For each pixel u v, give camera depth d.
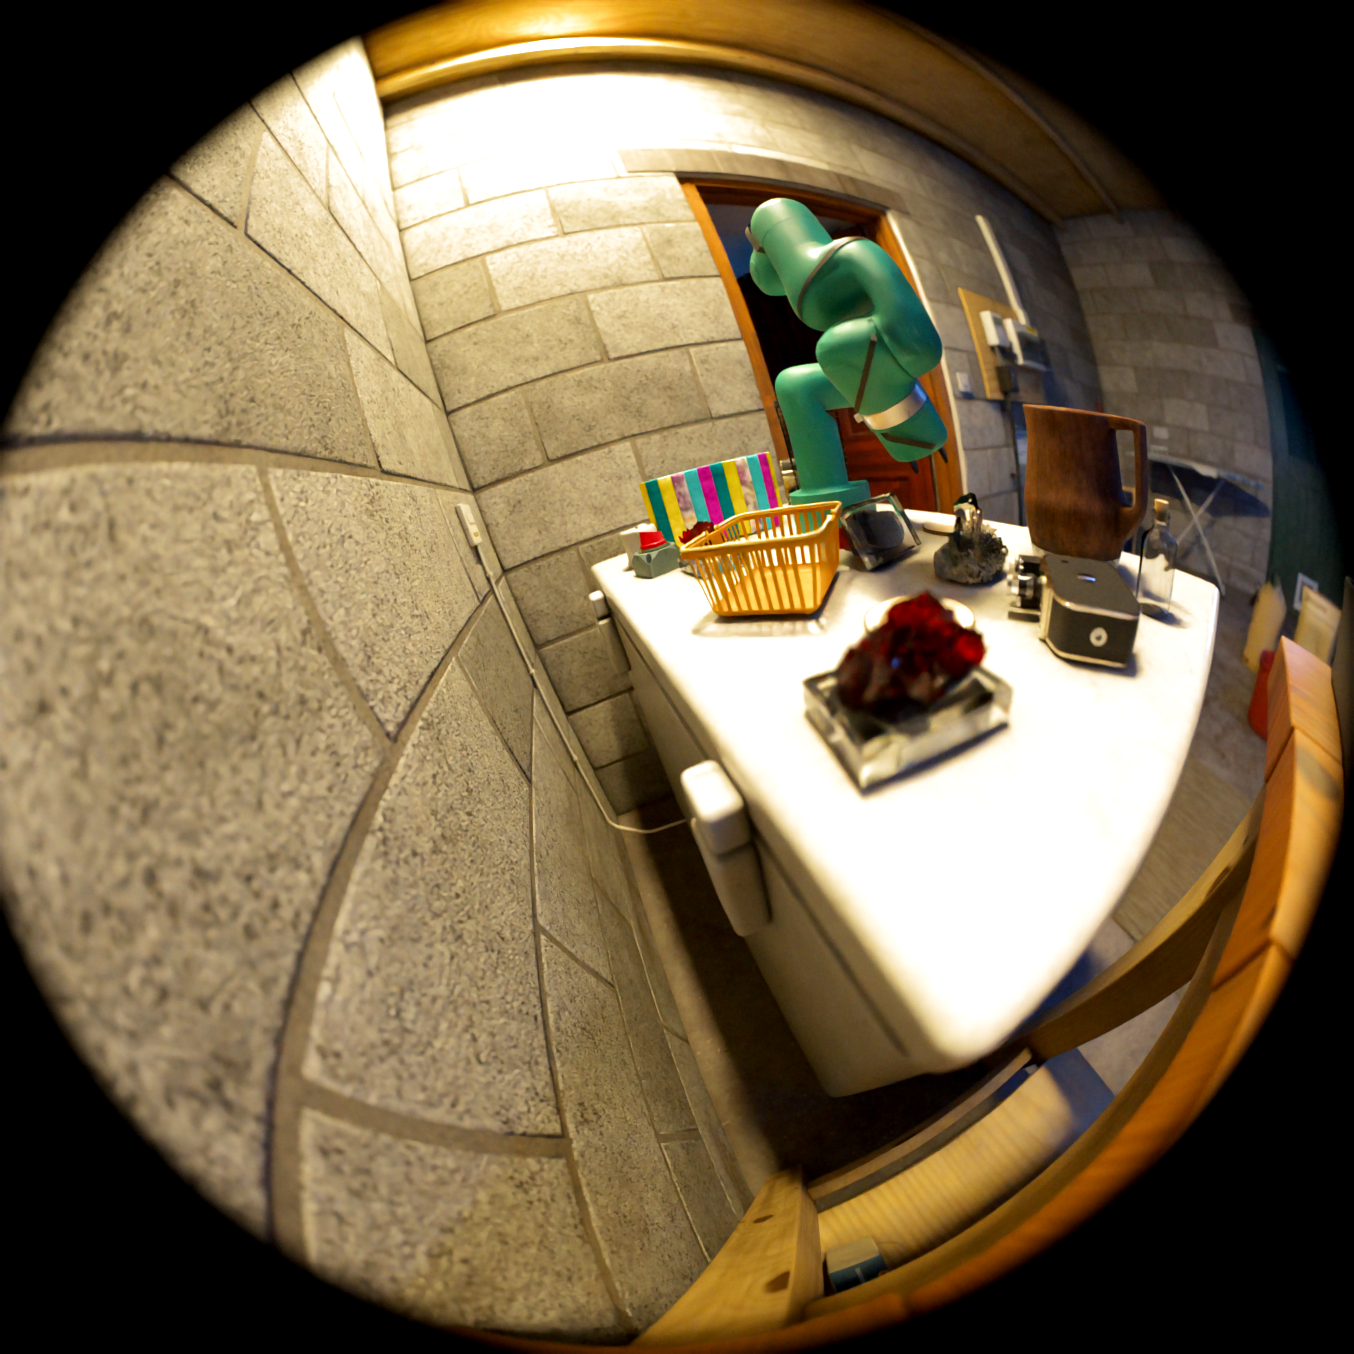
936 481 1.381
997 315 0.896
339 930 0.119
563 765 0.825
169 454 0.069
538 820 0.502
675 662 0.359
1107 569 0.185
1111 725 0.128
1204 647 0.109
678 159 0.550
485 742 0.435
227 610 0.115
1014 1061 0.236
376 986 0.119
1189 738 0.086
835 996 0.176
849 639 0.302
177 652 0.080
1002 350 0.995
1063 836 0.103
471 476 0.862
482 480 0.874
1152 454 1.023
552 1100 0.168
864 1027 0.137
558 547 0.992
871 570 0.420
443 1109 0.094
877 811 0.161
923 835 0.140
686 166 0.569
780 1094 0.474
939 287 0.883
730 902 0.267
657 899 1.024
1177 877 0.318
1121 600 0.148
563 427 0.877
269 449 0.153
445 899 0.219
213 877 0.068
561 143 0.451
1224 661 0.560
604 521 0.998
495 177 0.477
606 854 0.857
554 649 1.090
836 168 0.595
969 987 0.079
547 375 0.813
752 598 0.432
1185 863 0.320
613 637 0.798
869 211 0.723
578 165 0.515
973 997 0.075
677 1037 0.579
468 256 0.600
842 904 0.135
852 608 0.349
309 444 0.203
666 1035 0.520
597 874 0.686
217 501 0.109
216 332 0.075
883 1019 0.122
